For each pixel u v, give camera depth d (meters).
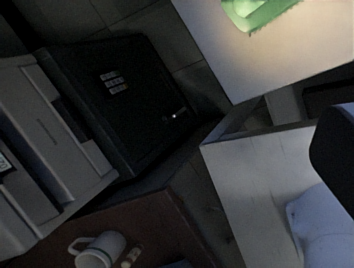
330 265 0.477
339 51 0.477
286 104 1.306
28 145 0.859
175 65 1.575
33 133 0.872
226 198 0.723
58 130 0.938
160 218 0.934
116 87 1.150
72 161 0.934
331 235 0.534
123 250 0.974
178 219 0.924
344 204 0.084
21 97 0.888
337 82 1.217
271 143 0.660
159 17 1.514
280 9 0.434
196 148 1.232
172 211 0.919
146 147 1.175
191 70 1.568
